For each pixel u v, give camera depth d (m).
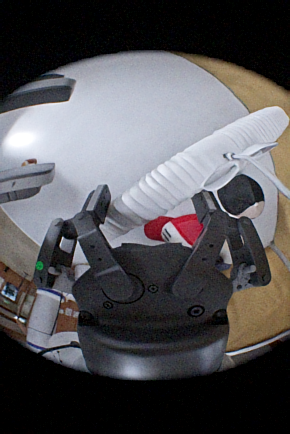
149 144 0.328
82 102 0.200
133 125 0.286
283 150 0.224
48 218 0.484
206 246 0.058
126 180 0.400
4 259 2.742
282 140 0.193
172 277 0.052
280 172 0.320
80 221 0.074
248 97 0.129
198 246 0.058
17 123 0.169
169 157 0.355
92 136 0.298
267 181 0.386
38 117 0.194
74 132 0.279
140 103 0.231
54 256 0.059
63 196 0.423
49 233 0.067
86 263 0.673
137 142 0.323
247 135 0.055
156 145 0.331
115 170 0.377
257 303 0.377
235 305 0.455
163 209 0.097
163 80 0.153
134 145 0.329
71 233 0.079
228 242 0.086
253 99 0.123
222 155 0.067
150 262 0.059
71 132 0.277
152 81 0.158
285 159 0.247
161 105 0.238
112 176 0.389
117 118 0.265
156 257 0.060
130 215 0.100
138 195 0.089
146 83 0.166
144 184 0.087
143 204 0.094
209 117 0.256
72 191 0.413
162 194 0.088
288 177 0.288
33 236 0.563
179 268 0.056
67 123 0.250
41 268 0.050
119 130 0.294
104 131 0.292
